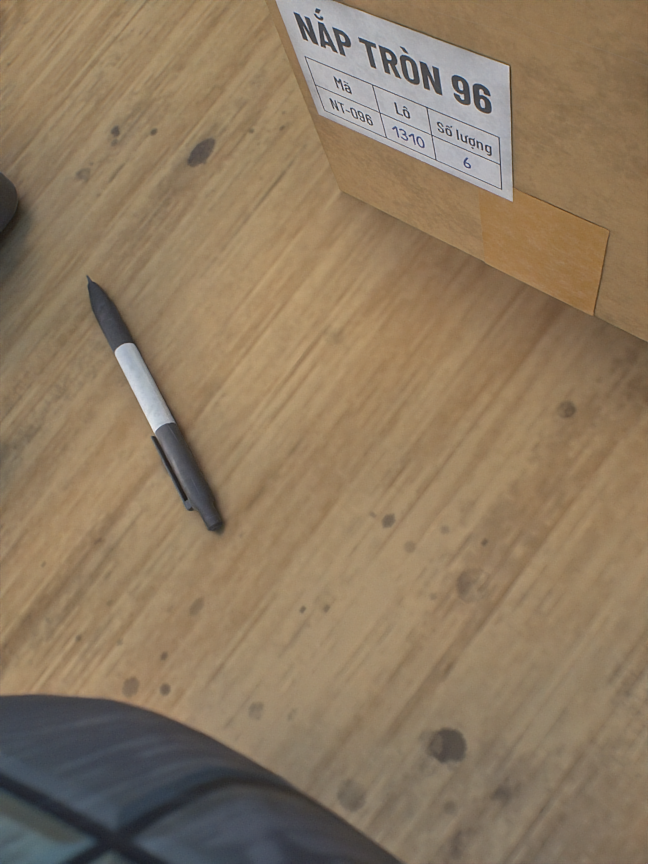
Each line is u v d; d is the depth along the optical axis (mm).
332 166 308
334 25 219
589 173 205
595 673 243
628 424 263
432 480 277
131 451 315
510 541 263
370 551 275
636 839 227
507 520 265
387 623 266
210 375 316
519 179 230
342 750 258
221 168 346
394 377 293
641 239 217
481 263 297
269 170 338
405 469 281
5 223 360
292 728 264
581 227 230
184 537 297
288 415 300
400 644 263
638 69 163
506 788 241
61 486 320
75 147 375
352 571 275
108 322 325
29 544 316
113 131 371
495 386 280
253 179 339
